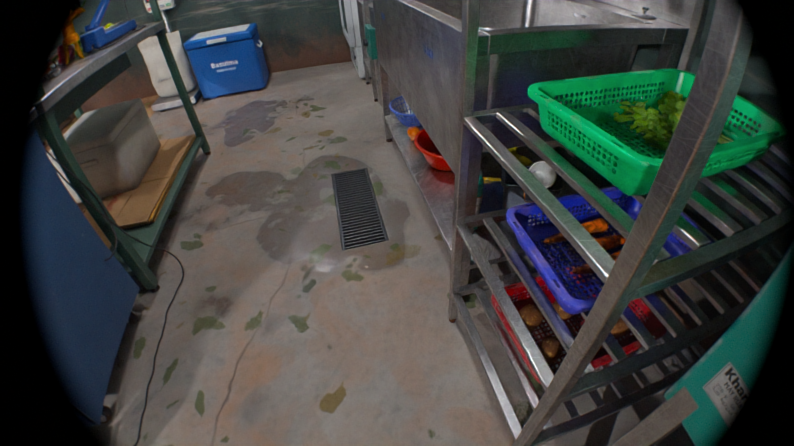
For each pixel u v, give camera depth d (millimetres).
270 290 1250
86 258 898
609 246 707
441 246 1383
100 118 1534
